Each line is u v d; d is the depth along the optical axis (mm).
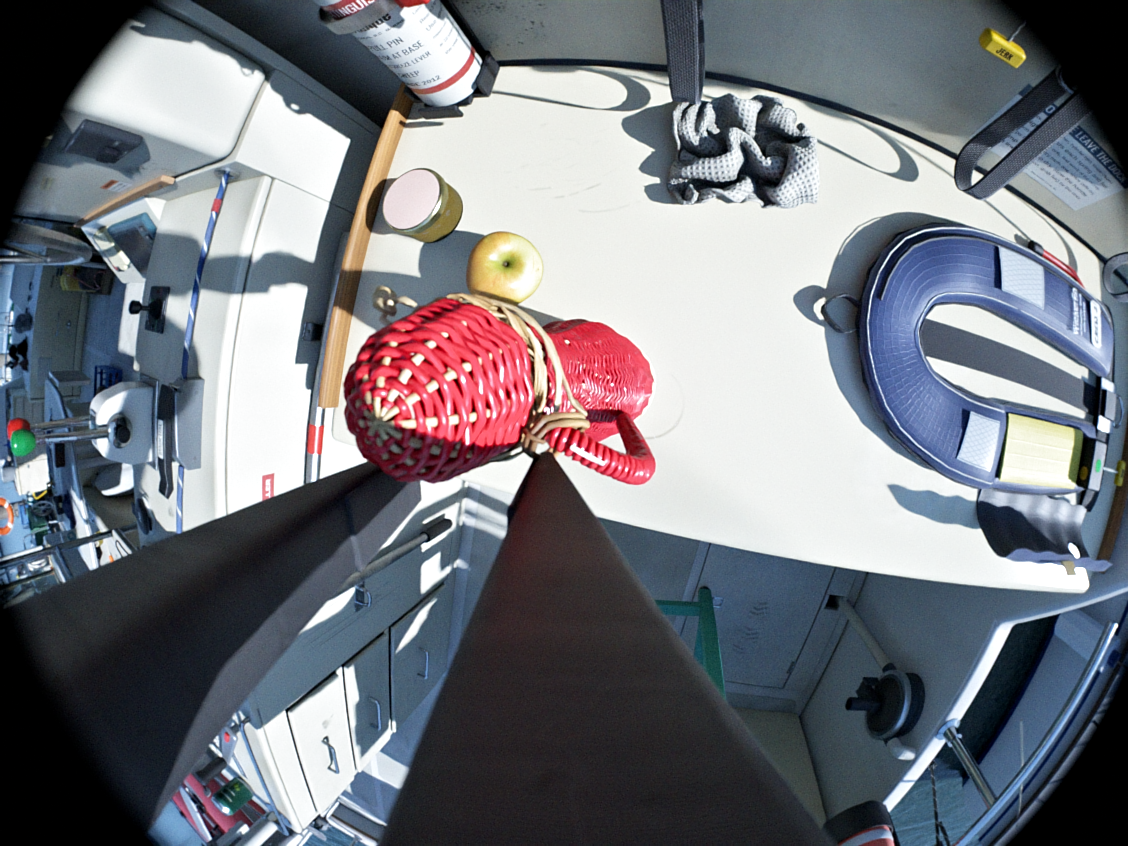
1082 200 209
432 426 84
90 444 1598
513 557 61
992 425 304
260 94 360
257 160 403
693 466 410
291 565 63
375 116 694
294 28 365
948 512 357
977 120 238
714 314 396
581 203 411
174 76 219
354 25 222
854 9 195
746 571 1244
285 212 487
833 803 760
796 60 299
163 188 423
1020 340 321
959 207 326
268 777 555
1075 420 295
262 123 381
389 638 1137
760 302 386
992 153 269
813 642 1212
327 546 76
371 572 852
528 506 82
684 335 403
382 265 459
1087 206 210
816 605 1205
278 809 578
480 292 371
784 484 394
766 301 385
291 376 592
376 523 96
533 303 428
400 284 455
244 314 473
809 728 1129
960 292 311
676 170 368
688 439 410
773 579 1229
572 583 54
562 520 75
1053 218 301
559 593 52
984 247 294
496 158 424
